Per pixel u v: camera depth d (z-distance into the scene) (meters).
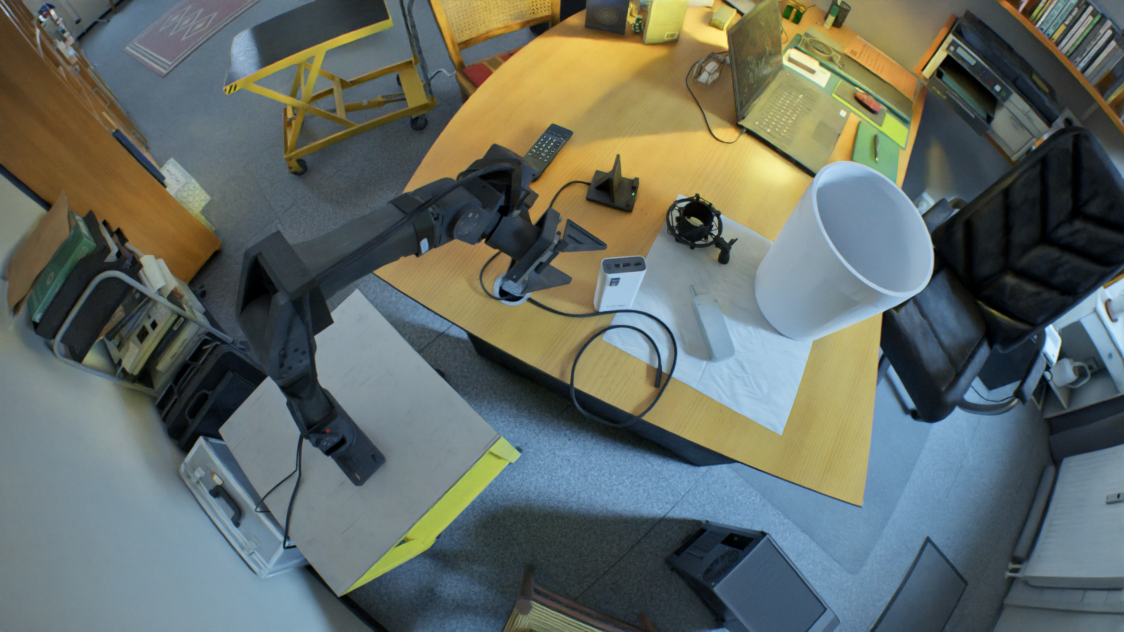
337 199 1.796
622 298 0.749
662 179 0.916
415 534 1.100
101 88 1.660
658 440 1.323
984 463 1.309
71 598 0.368
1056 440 1.240
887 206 0.620
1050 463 1.261
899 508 1.277
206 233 1.563
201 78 2.272
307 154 1.768
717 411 0.726
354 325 0.802
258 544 0.953
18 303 0.632
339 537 0.651
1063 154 0.648
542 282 0.658
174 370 1.248
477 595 1.219
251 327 0.387
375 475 0.696
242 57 1.325
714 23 1.160
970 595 1.083
